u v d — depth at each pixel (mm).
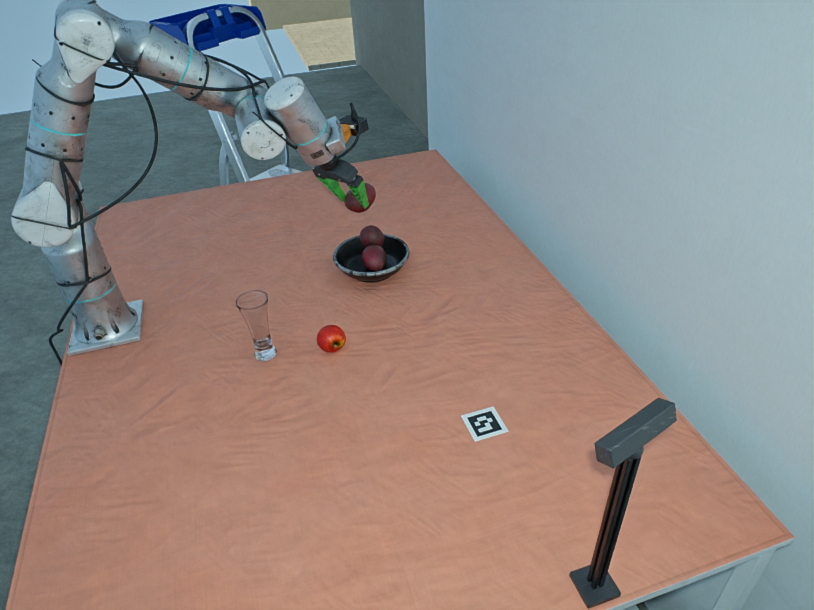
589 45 1429
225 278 1737
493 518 1066
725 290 1165
